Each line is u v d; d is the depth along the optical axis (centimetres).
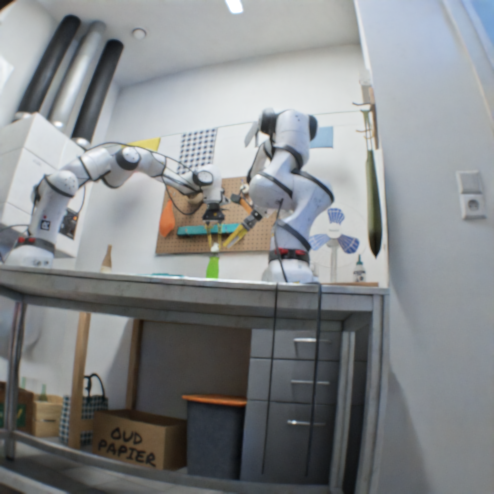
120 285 88.7
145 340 217.5
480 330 91.4
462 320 94.2
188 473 147.3
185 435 171.3
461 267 98.6
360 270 142.7
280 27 228.6
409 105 118.9
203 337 206.5
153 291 87.5
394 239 108.0
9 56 183.9
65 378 228.7
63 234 196.4
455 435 84.8
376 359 77.9
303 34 232.5
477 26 114.1
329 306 82.7
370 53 130.7
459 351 92.0
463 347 91.9
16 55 189.3
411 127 116.3
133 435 156.5
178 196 237.6
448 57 119.2
